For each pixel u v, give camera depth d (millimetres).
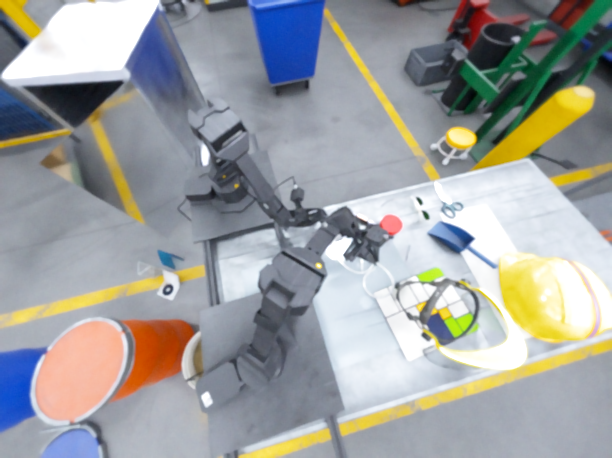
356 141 2203
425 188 880
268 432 545
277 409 564
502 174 895
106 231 1866
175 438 1263
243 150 487
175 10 3599
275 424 552
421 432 1235
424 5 3358
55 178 2142
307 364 604
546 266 612
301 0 1738
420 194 869
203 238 781
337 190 1958
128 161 1135
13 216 1968
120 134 1058
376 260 653
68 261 1761
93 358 908
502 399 1284
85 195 2039
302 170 2070
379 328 668
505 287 683
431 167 2027
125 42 1090
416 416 1265
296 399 572
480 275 723
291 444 1232
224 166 691
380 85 2570
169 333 1249
